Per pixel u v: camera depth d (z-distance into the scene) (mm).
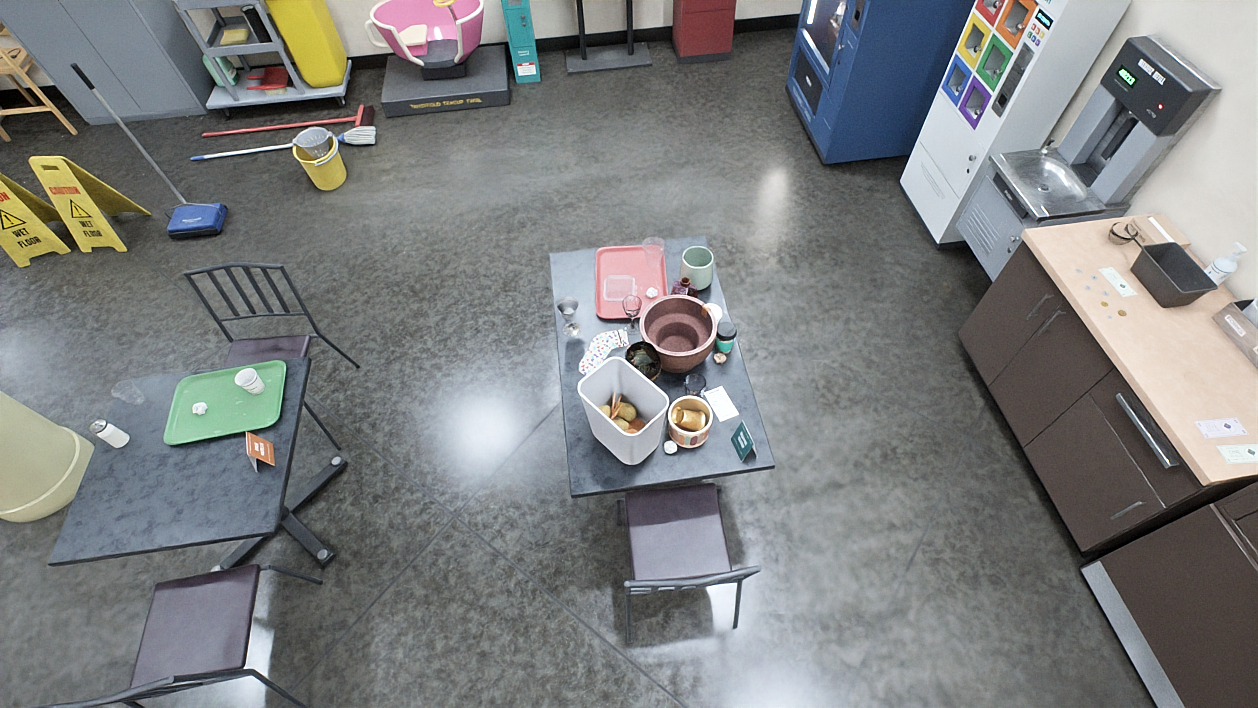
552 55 5285
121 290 3799
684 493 2472
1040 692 2438
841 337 3474
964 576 2703
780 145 4497
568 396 2423
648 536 2373
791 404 3227
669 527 2392
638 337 2585
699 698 2451
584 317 2654
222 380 2498
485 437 3152
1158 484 2220
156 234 4086
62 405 3319
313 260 3915
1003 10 2999
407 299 3707
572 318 2513
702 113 4748
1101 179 2846
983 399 3220
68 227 3882
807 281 3723
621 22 5215
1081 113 2908
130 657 2583
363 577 2755
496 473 3035
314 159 4390
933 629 2580
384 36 4476
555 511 2915
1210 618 2110
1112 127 2843
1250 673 1998
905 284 3693
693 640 2575
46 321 3667
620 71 5117
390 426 3201
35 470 2813
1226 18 2341
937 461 3022
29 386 3396
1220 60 2381
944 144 3603
